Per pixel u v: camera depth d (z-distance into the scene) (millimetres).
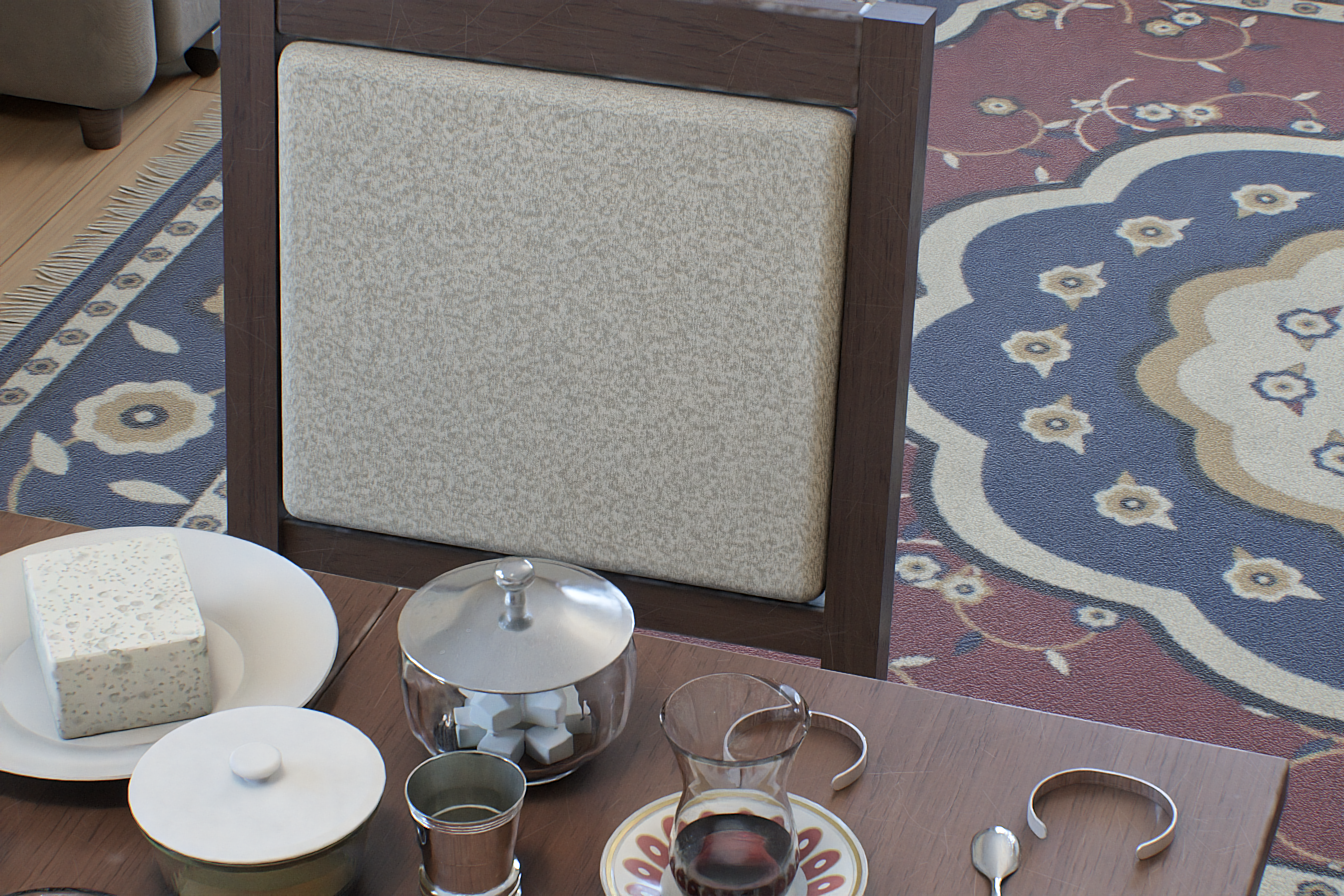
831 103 1759
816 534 1852
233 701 1524
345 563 1958
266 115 1854
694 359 1828
